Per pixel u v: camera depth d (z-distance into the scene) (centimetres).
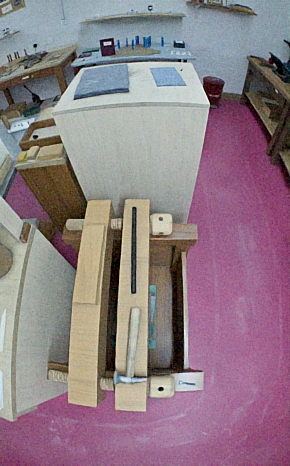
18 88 232.6
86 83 69.0
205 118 66.9
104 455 90.5
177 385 64.6
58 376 59.8
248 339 127.6
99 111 65.1
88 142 77.3
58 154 81.4
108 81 68.2
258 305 138.0
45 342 77.1
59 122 67.8
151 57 165.7
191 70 76.6
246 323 132.9
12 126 102.8
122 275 72.2
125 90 65.9
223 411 105.0
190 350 127.3
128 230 79.8
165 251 110.9
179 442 95.7
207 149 208.7
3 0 100.7
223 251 158.2
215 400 109.6
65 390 86.8
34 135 87.5
